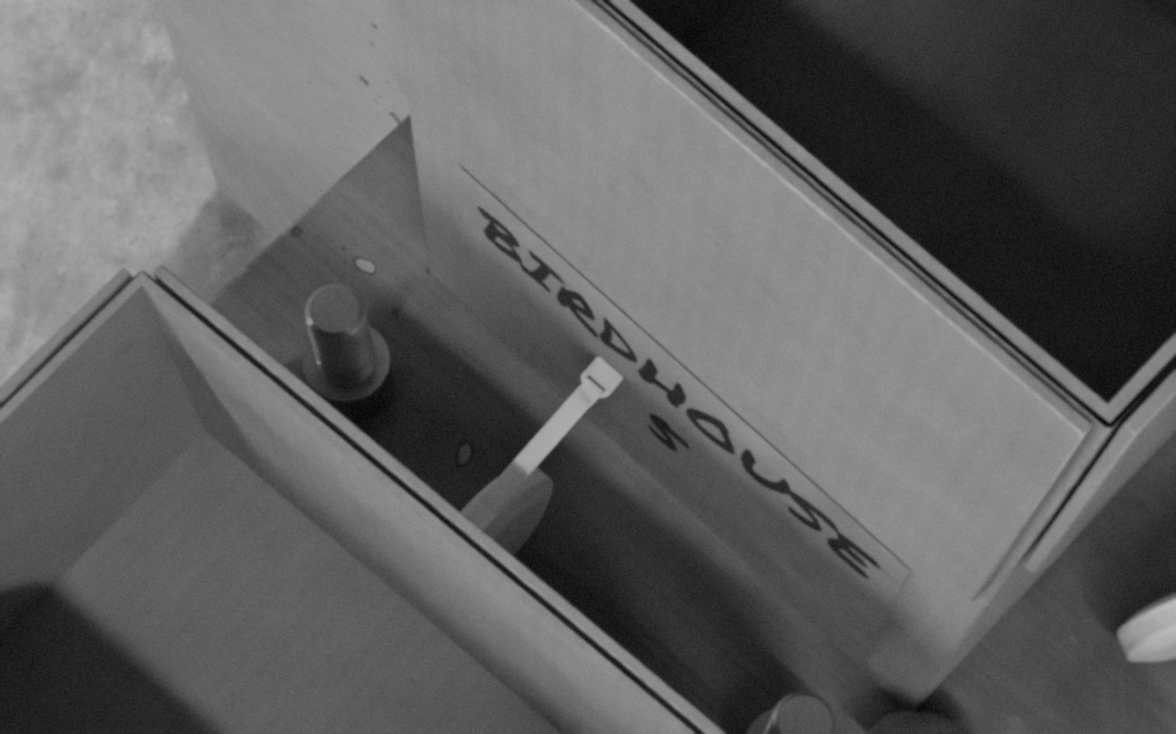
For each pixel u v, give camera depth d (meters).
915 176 0.797
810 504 0.647
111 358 0.656
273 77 1.441
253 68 1.459
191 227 1.760
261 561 0.739
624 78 0.515
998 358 0.473
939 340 0.487
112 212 1.764
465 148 0.640
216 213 1.765
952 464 0.532
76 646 0.727
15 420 0.630
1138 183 0.796
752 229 0.522
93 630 0.729
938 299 0.478
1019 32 0.820
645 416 0.709
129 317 0.648
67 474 0.685
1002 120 0.806
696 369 0.640
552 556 0.745
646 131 0.528
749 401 0.610
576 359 0.722
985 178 0.797
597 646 0.605
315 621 0.731
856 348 0.525
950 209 0.792
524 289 0.710
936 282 0.489
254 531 0.743
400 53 0.623
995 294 0.779
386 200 0.795
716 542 0.747
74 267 1.746
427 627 0.731
